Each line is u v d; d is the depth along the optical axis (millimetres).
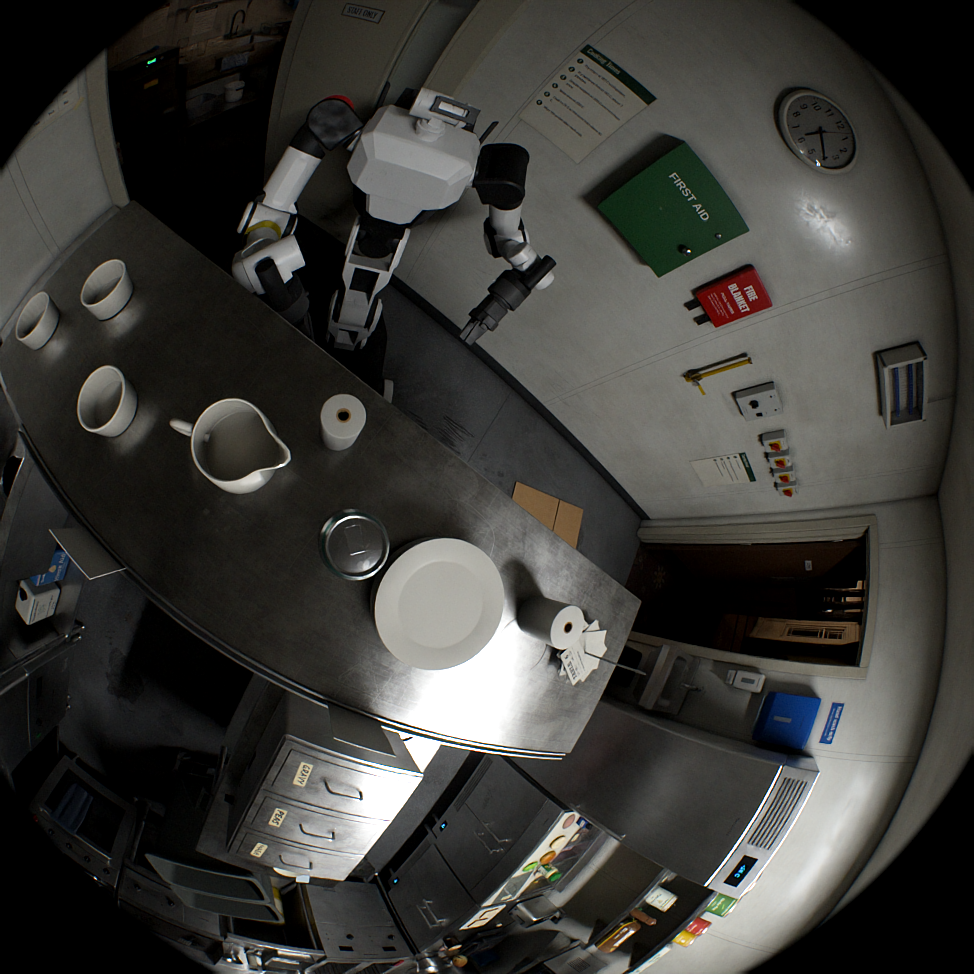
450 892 764
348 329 1141
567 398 2002
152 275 236
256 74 829
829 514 1288
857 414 818
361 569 260
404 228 727
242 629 279
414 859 1120
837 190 290
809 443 1145
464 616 381
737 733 1035
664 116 484
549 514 2205
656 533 2530
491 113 715
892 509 847
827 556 1340
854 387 756
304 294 487
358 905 648
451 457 440
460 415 1964
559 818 941
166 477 255
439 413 1896
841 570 1323
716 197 584
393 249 818
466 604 385
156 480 247
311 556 335
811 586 1697
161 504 249
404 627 343
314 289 1575
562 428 2284
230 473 295
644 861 743
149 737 709
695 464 1831
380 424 396
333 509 356
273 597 305
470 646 376
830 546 1276
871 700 468
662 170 610
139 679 804
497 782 1334
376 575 360
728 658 1402
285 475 332
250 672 1174
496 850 934
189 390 276
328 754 438
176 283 259
